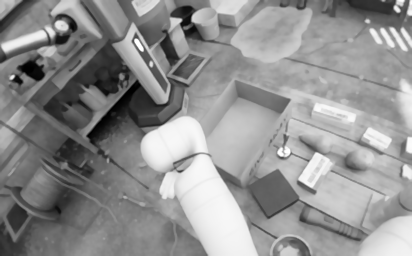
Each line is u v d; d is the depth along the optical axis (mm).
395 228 288
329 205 688
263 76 2089
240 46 2387
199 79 2285
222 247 266
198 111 2068
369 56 1905
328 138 739
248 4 2577
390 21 2065
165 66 2375
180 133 333
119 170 1948
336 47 2054
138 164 1930
